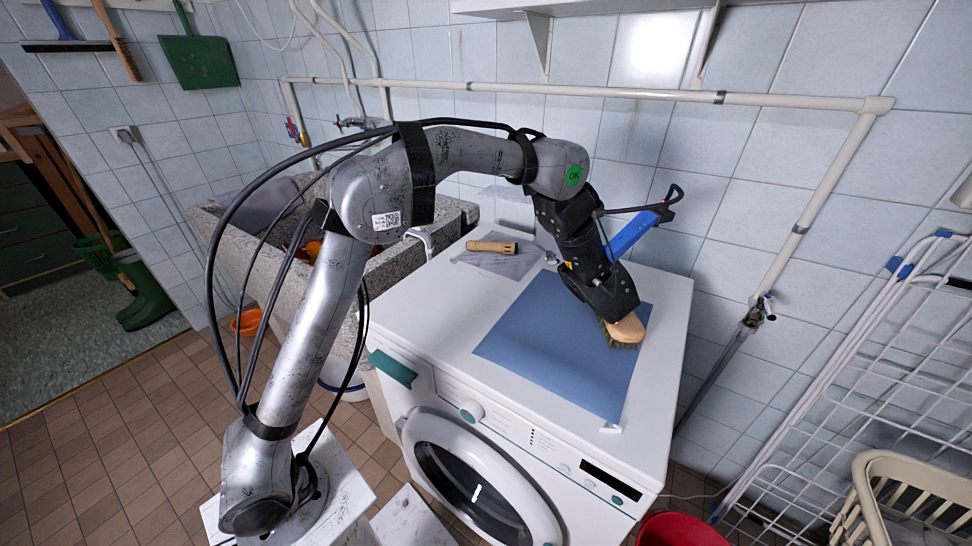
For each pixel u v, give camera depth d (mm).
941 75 480
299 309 299
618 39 684
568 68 764
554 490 564
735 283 785
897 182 558
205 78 1470
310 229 1491
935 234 531
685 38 624
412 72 1014
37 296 2072
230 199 1193
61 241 2160
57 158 2090
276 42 1310
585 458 450
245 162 1745
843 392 764
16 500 1096
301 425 1324
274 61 1377
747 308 796
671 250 833
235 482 322
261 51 1394
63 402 1419
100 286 2157
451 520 1046
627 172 802
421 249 922
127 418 1354
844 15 505
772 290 747
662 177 764
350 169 259
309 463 413
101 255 2240
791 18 537
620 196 840
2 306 1989
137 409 1389
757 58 582
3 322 1864
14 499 1098
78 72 1191
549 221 423
